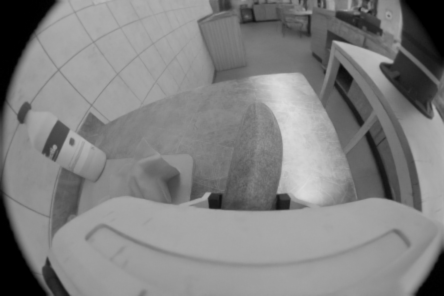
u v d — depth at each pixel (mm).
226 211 69
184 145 192
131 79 470
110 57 325
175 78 858
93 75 272
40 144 70
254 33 3025
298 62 1750
